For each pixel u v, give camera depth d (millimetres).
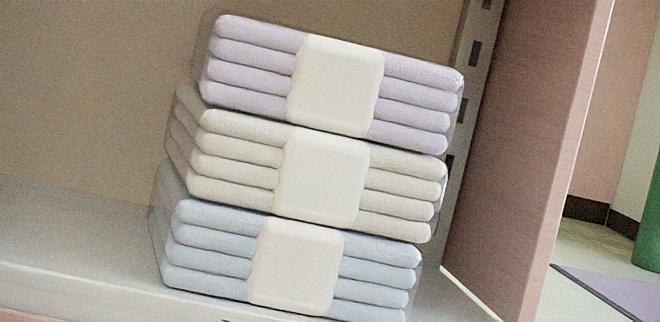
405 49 1168
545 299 2885
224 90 849
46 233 928
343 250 869
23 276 801
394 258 875
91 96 1127
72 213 1025
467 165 1175
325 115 857
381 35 1163
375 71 859
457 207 1178
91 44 1121
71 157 1131
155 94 1136
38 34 1112
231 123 845
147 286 846
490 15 1155
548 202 965
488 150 1126
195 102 904
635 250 3831
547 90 1013
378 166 870
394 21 1164
